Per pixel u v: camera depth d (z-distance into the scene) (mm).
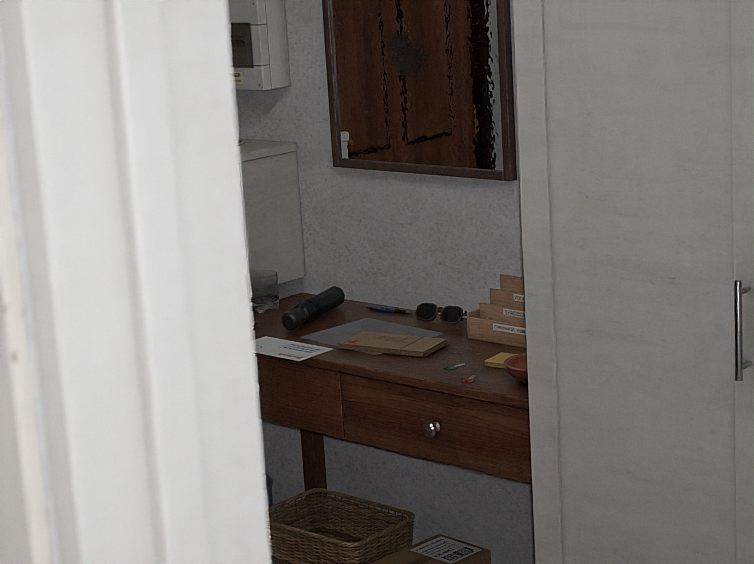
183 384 774
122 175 743
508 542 3883
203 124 781
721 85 2585
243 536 831
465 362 3426
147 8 733
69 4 714
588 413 2906
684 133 2650
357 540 4067
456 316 3745
